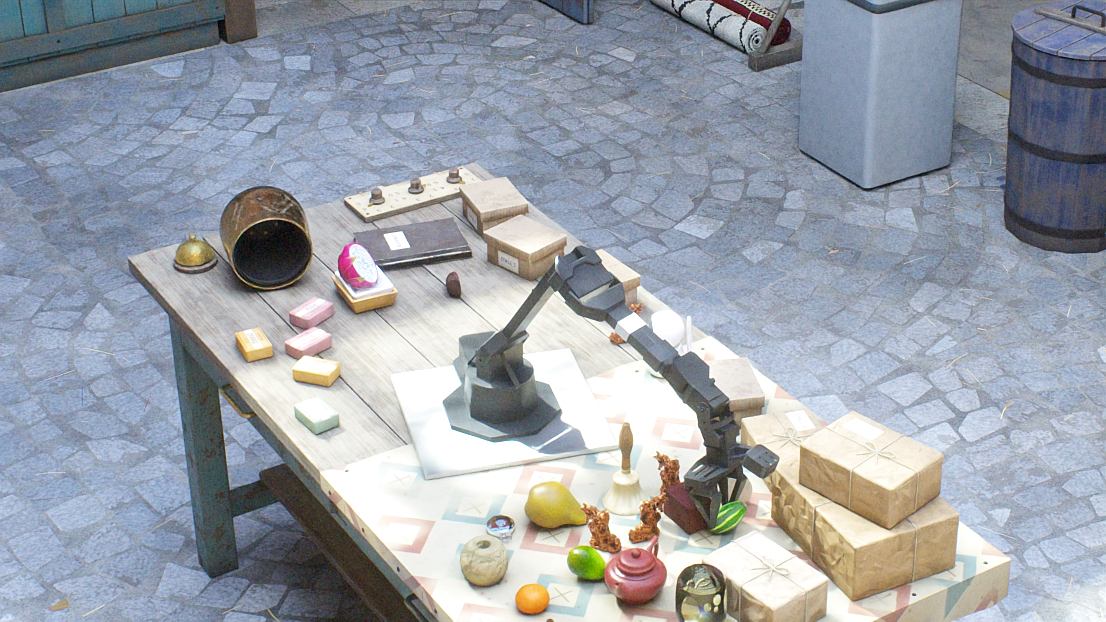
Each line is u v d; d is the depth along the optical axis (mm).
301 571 4545
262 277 4115
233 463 4926
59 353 5389
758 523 3396
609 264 4062
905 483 3184
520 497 3463
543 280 3451
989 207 6159
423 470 3523
